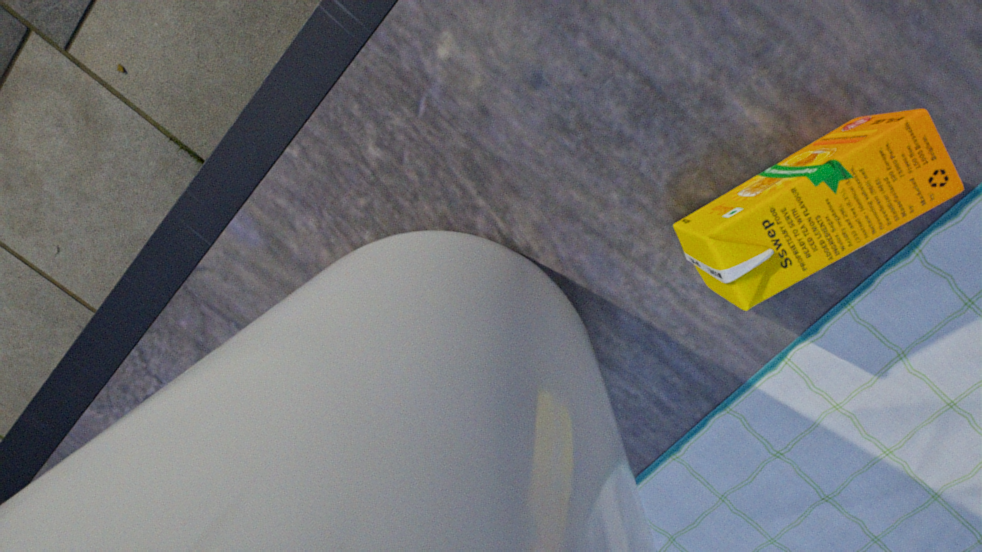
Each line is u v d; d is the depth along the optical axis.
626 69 0.286
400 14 0.284
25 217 1.104
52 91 1.033
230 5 0.975
